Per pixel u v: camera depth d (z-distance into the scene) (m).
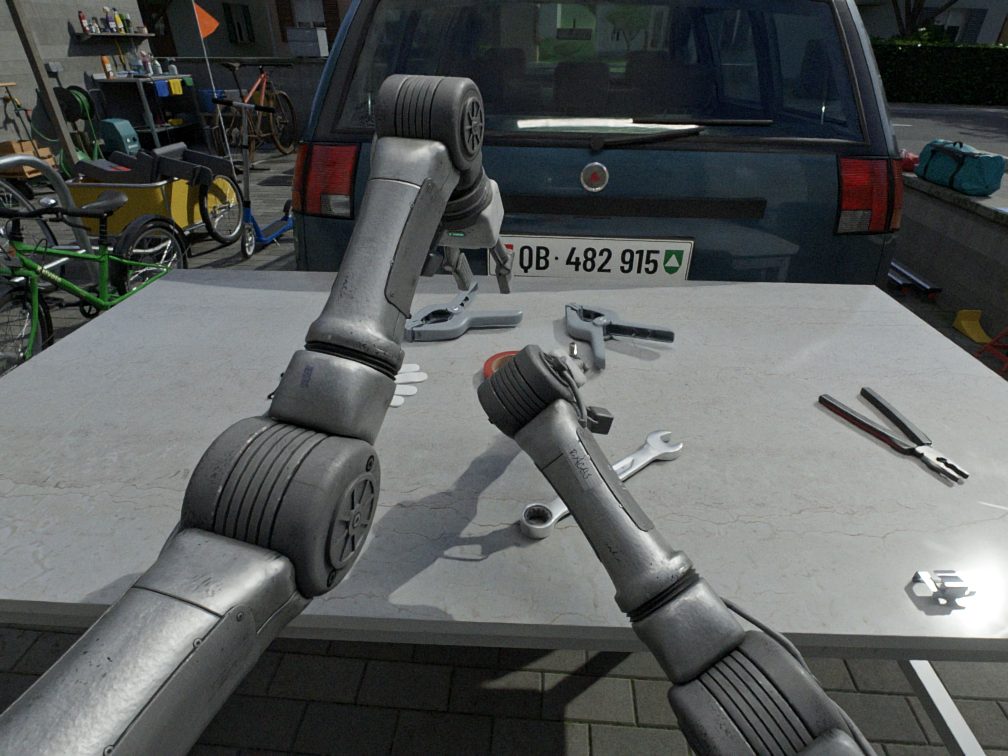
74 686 0.208
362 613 0.502
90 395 0.804
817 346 0.963
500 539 0.580
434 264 0.494
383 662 1.213
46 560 0.547
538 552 0.565
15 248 1.754
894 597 0.522
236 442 0.314
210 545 0.284
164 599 0.246
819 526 0.600
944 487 0.655
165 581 0.256
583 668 1.207
